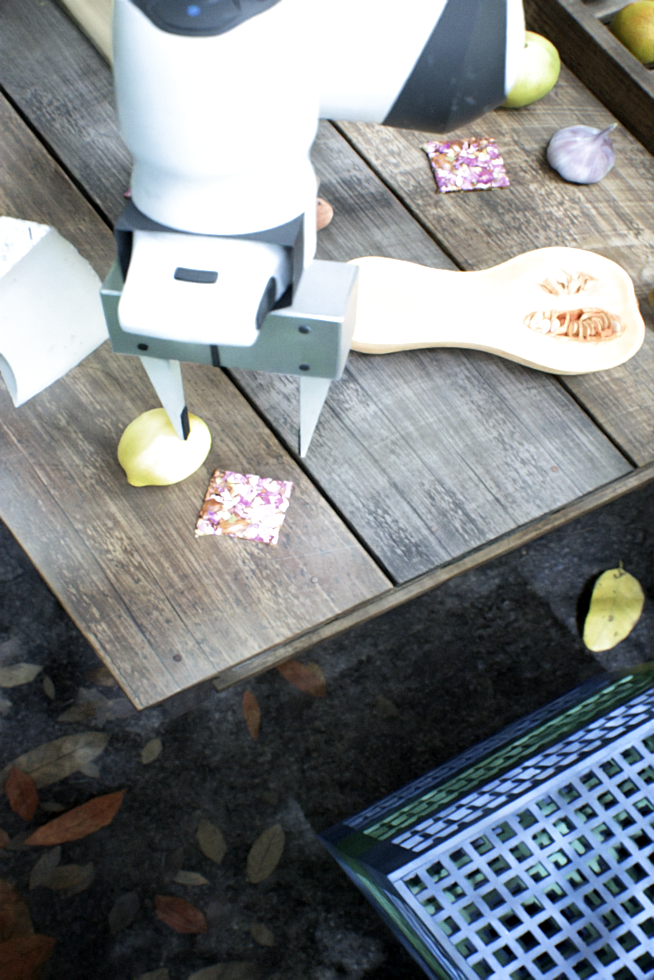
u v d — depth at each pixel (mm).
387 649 1658
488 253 956
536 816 1178
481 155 981
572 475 893
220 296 553
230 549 849
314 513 864
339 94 563
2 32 990
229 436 879
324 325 618
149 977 1475
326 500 884
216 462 871
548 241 965
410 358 916
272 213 549
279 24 470
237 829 1556
